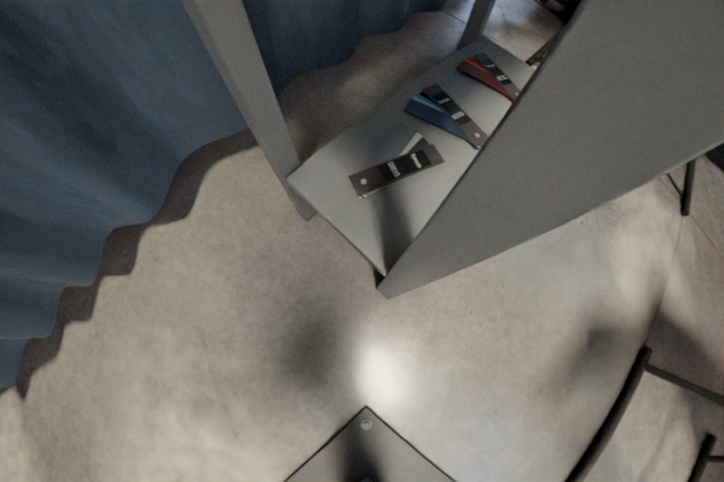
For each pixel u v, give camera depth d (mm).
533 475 462
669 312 569
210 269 596
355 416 503
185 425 489
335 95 750
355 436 488
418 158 421
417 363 545
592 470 454
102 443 454
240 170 673
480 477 467
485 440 493
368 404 519
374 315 574
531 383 528
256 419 503
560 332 561
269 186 659
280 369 537
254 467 470
